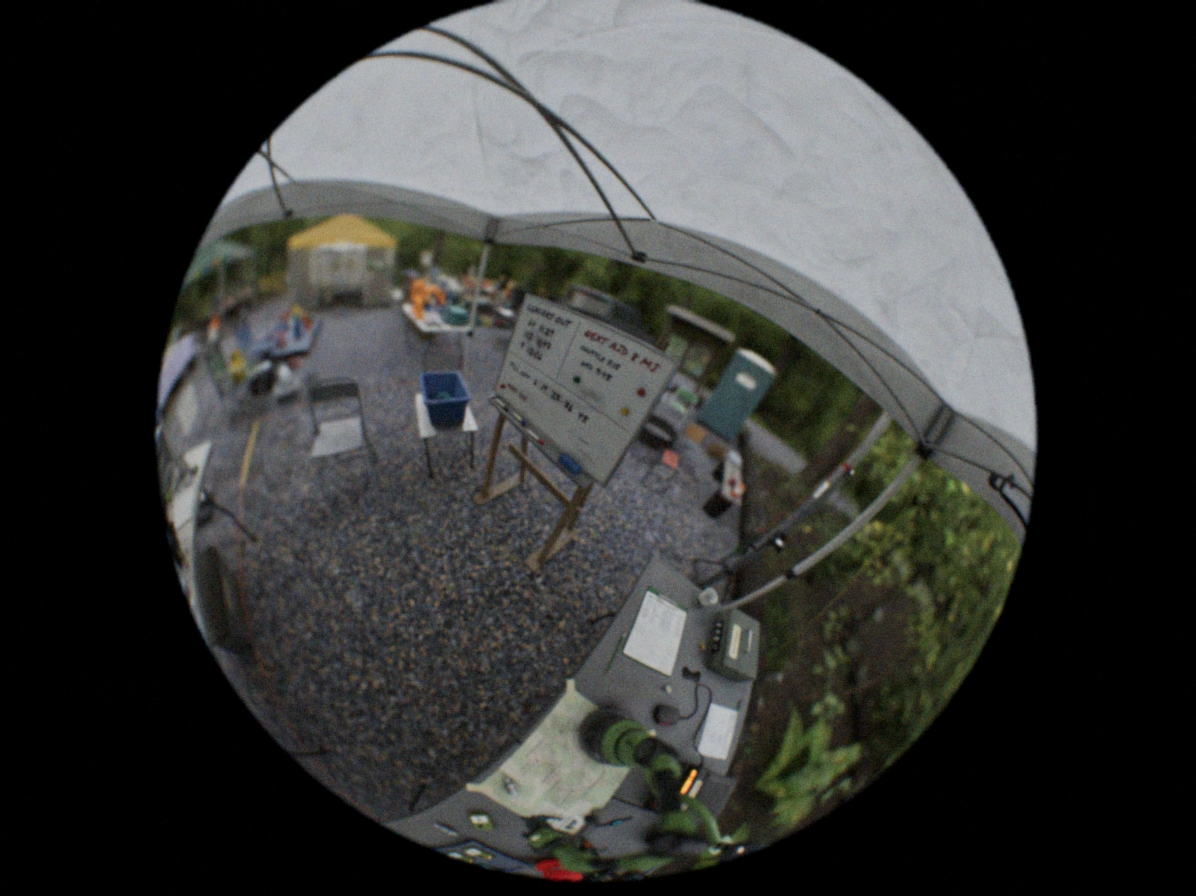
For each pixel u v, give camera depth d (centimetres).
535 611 112.2
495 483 180.5
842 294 42.8
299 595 42.1
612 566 157.9
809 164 16.5
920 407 32.0
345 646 43.5
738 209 45.0
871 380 45.5
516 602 112.6
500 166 67.9
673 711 39.0
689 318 482.9
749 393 447.1
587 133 38.8
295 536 61.0
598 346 87.0
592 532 178.7
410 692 46.4
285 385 112.7
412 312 254.0
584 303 398.0
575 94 22.7
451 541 125.3
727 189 40.1
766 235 47.5
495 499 167.4
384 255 340.0
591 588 138.0
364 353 243.2
